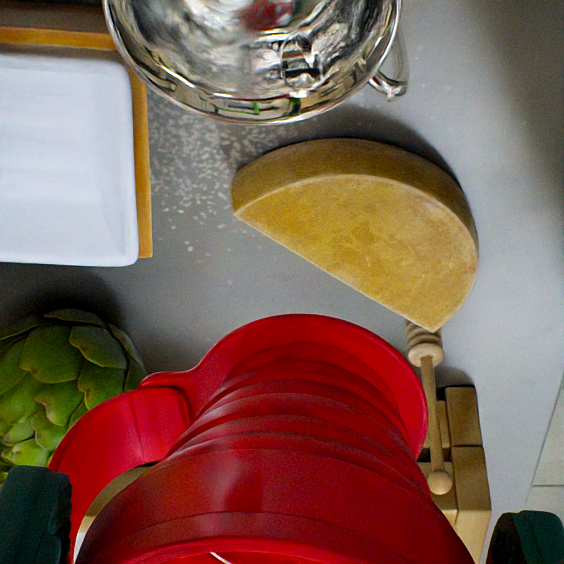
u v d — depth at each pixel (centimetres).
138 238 48.5
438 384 65.3
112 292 58.2
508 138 50.1
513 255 56.3
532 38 45.7
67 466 25.7
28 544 18.0
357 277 53.0
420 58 46.5
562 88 47.8
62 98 45.0
